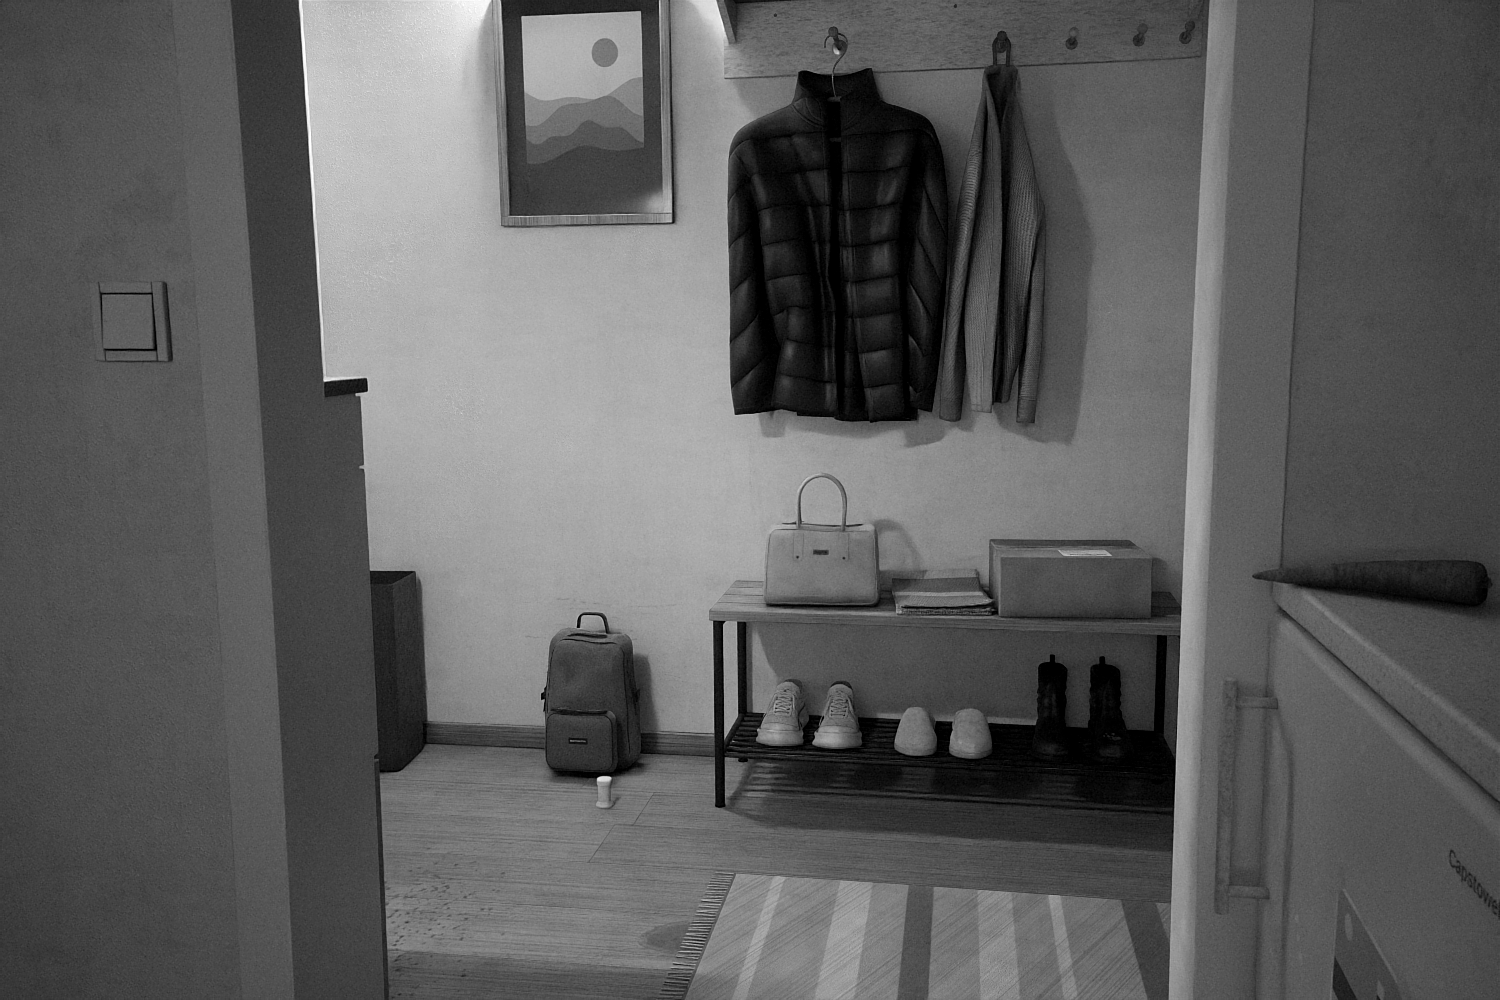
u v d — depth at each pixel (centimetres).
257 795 132.8
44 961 141.7
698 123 291.2
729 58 286.2
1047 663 289.6
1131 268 280.3
